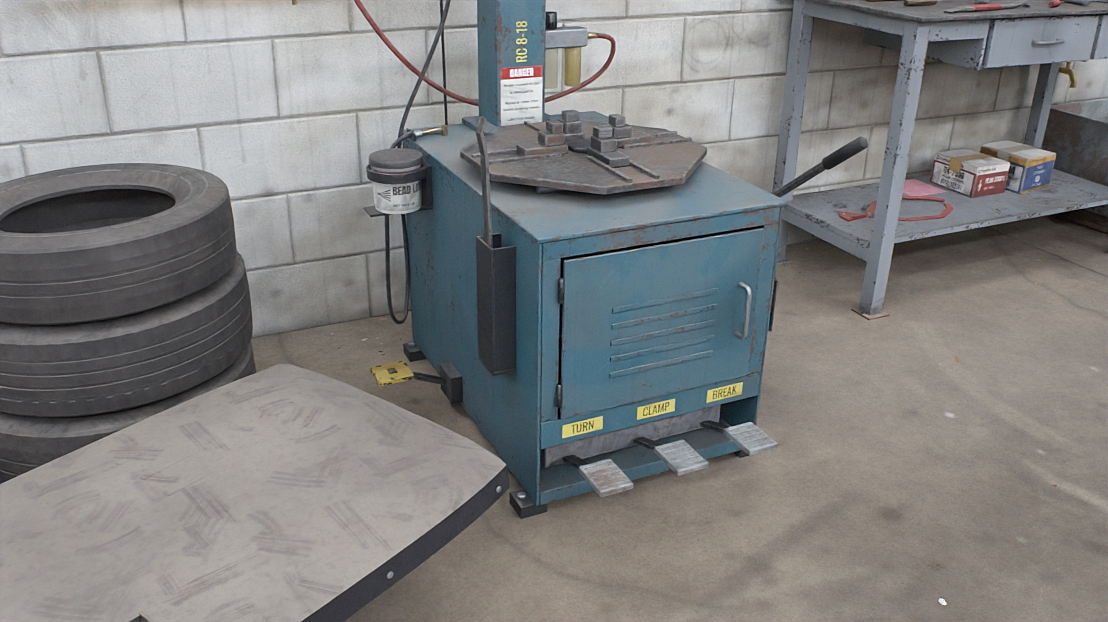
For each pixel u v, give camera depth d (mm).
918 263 3241
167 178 2139
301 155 2509
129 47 2231
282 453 1566
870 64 3222
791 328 2763
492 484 1550
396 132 2597
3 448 1883
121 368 1849
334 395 1768
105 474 1501
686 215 1800
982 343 2693
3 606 1221
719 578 1782
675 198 1891
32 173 2243
